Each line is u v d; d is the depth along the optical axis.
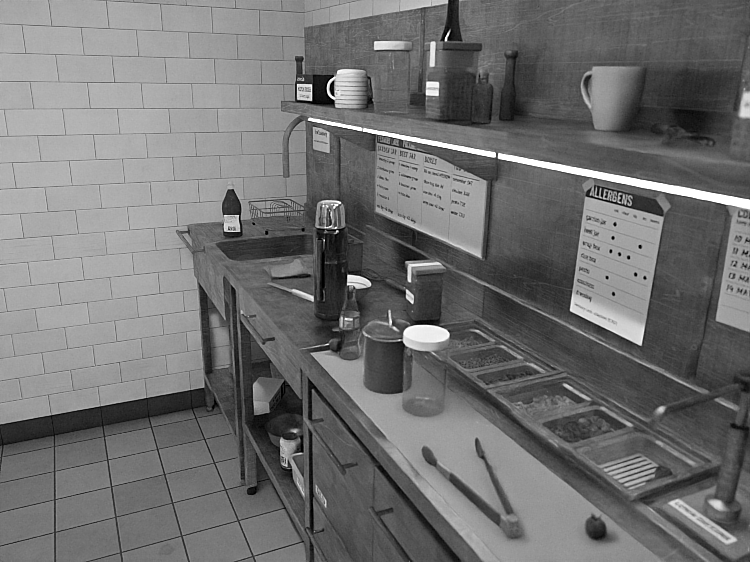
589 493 1.038
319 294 1.714
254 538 2.246
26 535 2.240
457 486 1.032
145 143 2.671
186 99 2.691
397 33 2.059
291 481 2.033
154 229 2.787
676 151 0.821
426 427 1.224
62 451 2.737
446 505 1.002
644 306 1.281
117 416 2.954
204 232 2.692
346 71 1.826
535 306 1.593
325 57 2.622
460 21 1.739
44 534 2.246
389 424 1.232
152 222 2.775
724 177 0.732
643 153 0.830
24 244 2.585
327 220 1.670
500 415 1.273
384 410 1.283
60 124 2.518
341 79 1.719
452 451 1.147
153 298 2.871
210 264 2.474
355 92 1.723
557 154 0.974
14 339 2.672
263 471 2.625
